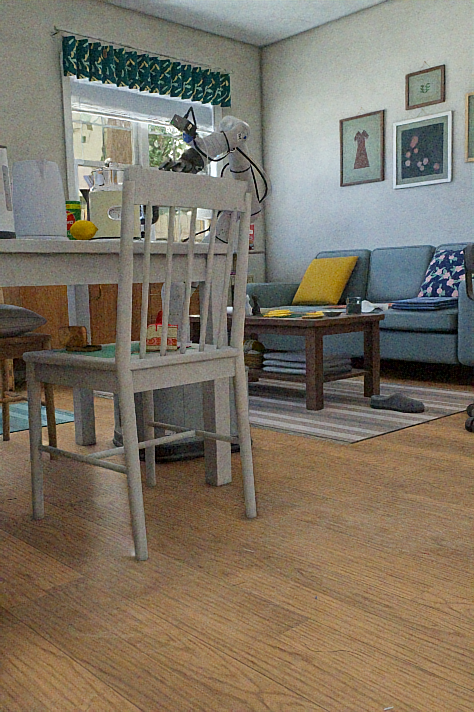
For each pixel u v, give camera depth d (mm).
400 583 1447
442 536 1700
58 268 1763
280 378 3476
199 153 2165
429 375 4395
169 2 4888
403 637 1232
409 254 4681
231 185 1717
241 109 5785
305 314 3755
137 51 5061
